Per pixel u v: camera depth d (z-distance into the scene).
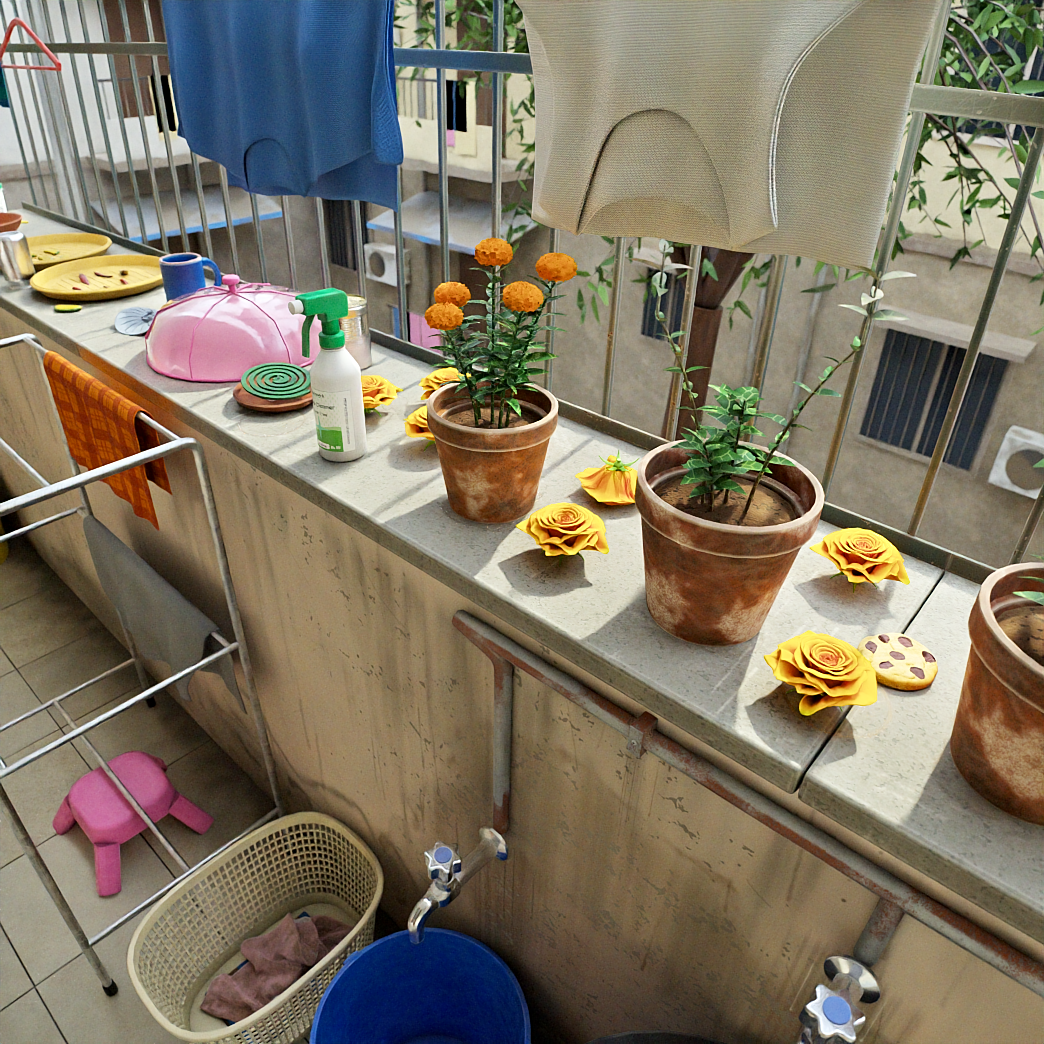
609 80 0.698
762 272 3.775
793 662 0.661
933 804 0.591
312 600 1.147
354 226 1.321
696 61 0.655
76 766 1.773
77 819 1.546
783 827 0.645
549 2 0.730
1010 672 0.525
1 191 2.206
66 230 2.124
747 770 0.677
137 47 1.560
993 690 0.552
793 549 0.665
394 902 1.443
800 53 0.577
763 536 0.643
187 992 1.328
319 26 0.927
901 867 0.603
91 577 2.070
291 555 1.135
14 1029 1.281
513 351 0.890
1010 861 0.548
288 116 1.062
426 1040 1.306
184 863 1.403
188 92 1.166
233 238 1.612
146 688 1.906
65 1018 1.304
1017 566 0.605
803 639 0.680
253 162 1.124
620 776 0.806
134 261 1.783
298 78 1.017
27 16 6.088
